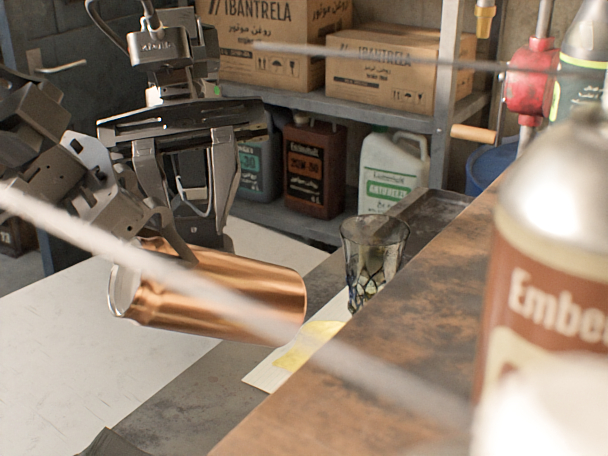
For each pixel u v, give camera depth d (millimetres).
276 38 1894
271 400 346
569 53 499
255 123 631
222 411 836
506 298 200
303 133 1993
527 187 190
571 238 176
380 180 1930
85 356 1109
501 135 1458
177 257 542
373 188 1951
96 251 2112
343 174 2059
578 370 66
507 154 1671
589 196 175
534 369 197
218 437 798
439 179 1731
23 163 483
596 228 173
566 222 177
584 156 180
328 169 1994
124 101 2073
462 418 71
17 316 1210
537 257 185
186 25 678
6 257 3020
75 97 1900
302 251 1408
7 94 487
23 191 483
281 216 2102
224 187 614
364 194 1974
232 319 579
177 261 539
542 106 1329
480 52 1906
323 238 2015
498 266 203
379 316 410
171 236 516
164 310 548
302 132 1994
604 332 181
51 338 1152
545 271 184
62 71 1768
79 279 1318
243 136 657
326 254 1396
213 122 633
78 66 1811
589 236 174
